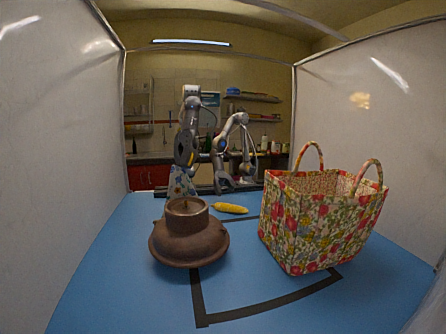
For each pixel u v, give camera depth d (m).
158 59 1.995
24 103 0.211
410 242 0.418
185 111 0.606
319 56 0.868
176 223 0.464
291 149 1.281
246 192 1.142
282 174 0.586
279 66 2.423
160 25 1.852
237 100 2.413
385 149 0.564
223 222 0.767
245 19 1.958
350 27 1.552
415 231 0.404
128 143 2.178
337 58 0.741
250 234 0.676
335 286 0.374
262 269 0.482
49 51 0.250
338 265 0.455
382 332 0.187
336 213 0.361
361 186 0.505
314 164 1.057
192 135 0.578
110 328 0.237
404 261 0.378
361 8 1.131
